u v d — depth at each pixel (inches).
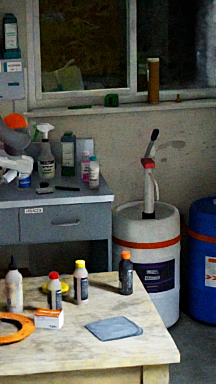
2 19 211.71
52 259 228.26
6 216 197.47
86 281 144.88
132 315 141.41
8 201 196.20
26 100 217.10
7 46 209.08
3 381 130.70
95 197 197.15
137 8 461.97
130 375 131.70
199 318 220.96
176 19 457.90
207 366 202.06
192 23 462.55
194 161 223.72
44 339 135.18
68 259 228.52
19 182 201.77
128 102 222.63
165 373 131.52
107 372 131.34
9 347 133.30
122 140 221.19
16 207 197.14
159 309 216.32
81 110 217.30
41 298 148.78
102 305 145.27
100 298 147.77
